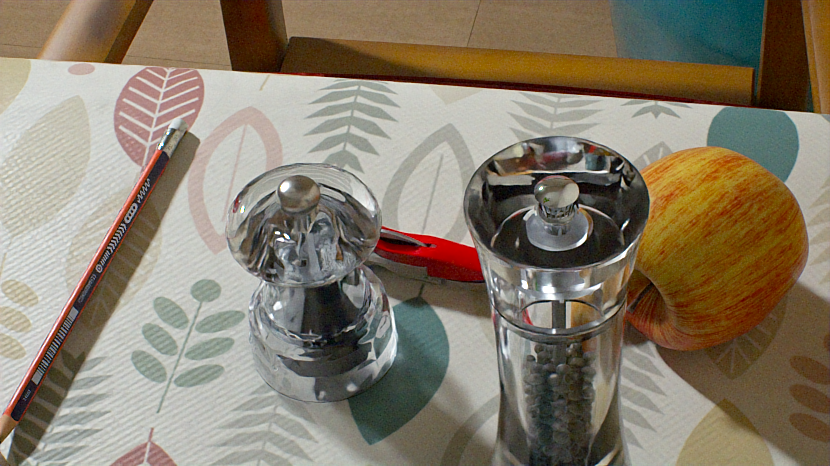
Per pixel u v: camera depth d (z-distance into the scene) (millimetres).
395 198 830
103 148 859
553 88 1308
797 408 750
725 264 721
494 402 761
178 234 826
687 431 746
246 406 767
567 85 1336
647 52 1700
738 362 766
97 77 889
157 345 789
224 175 845
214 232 825
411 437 753
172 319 797
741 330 743
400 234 793
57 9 2067
